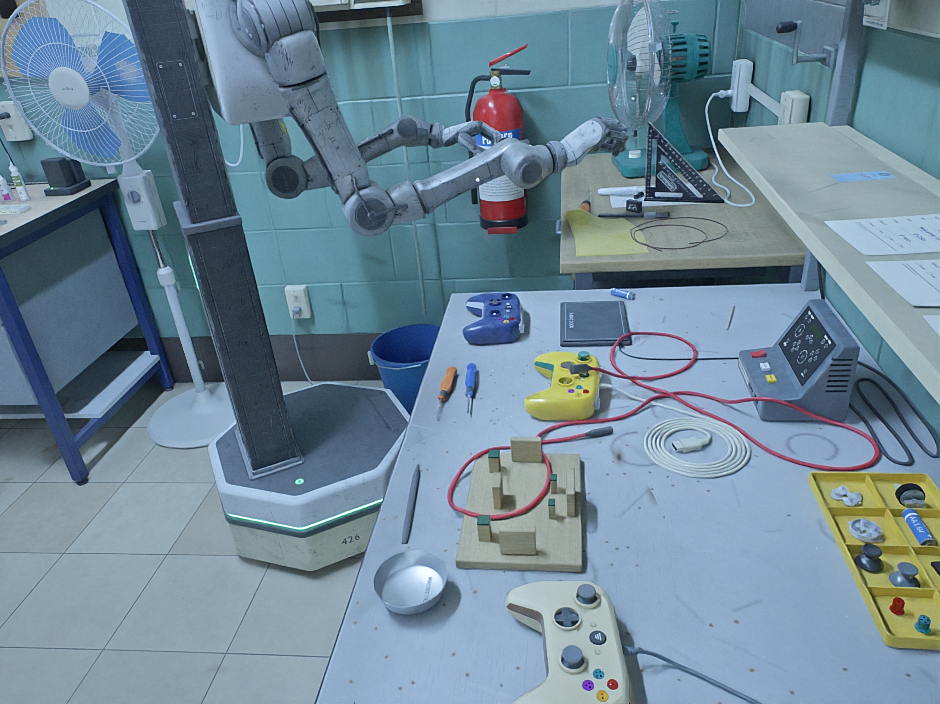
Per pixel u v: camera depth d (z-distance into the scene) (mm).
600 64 2075
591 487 908
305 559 1788
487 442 1011
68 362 2252
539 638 715
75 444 2222
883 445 936
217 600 1797
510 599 721
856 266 709
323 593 1785
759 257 1392
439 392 1140
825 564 770
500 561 793
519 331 1262
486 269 2421
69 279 2263
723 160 2004
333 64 2161
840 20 1271
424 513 891
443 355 1248
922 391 983
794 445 950
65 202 2188
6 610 1834
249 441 1753
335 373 2695
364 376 2686
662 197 1732
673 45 1829
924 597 720
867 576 749
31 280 2108
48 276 2175
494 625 733
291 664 1612
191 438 2398
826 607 722
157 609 1789
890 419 983
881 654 672
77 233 2304
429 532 860
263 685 1571
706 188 1685
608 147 1565
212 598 1804
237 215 1541
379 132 1807
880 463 906
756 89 1758
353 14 2077
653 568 782
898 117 1045
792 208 872
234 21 1327
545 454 946
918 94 987
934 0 946
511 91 2139
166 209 2454
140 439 2471
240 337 1638
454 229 2366
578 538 814
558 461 940
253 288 1605
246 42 1341
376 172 2304
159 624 1747
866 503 842
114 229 2442
